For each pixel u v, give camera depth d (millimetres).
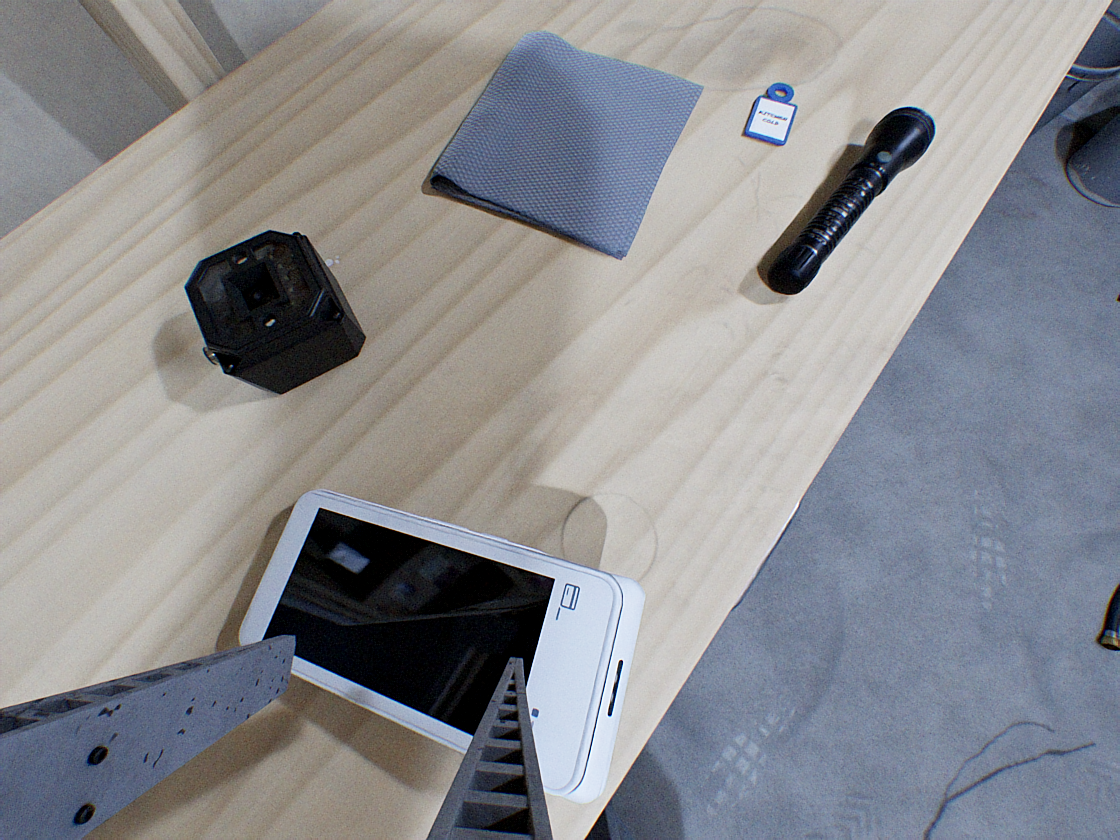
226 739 224
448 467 265
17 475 265
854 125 342
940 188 323
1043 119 1341
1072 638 1009
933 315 1261
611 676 176
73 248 315
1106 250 1322
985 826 906
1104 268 1303
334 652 202
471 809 63
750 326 291
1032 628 1016
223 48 429
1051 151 1438
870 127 341
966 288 1286
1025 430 1157
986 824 907
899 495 1110
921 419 1169
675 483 260
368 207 323
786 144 337
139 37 317
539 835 57
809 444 267
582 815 213
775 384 278
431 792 216
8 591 246
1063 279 1293
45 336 294
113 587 246
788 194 323
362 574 212
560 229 309
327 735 224
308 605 213
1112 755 940
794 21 378
